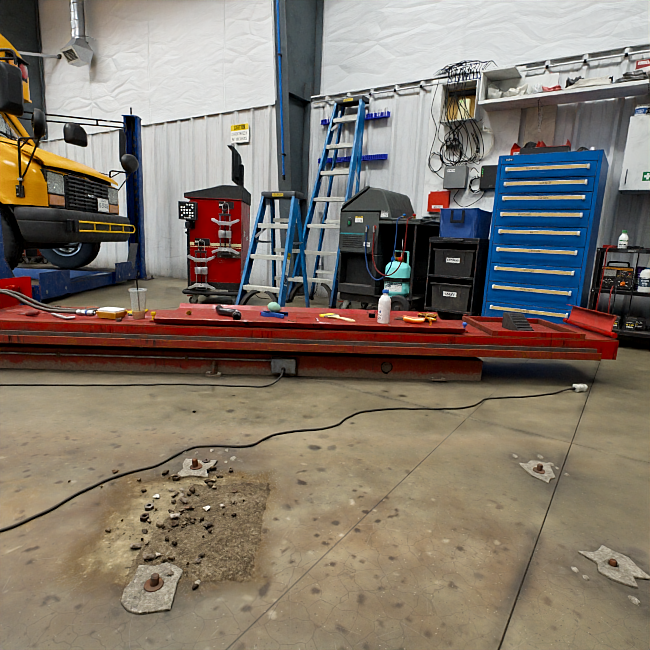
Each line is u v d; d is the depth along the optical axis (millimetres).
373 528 1176
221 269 4670
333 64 5605
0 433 1618
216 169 6679
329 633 857
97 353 2368
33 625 845
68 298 4795
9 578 955
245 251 5001
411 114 4951
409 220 4120
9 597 906
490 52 4614
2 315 2395
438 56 4884
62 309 2572
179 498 1268
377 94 5141
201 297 5325
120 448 1547
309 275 6005
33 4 9007
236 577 980
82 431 1663
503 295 3947
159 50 7257
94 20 8101
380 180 5261
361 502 1291
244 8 6226
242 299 4194
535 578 1024
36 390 2059
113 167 8062
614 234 4073
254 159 6259
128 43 7690
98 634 832
